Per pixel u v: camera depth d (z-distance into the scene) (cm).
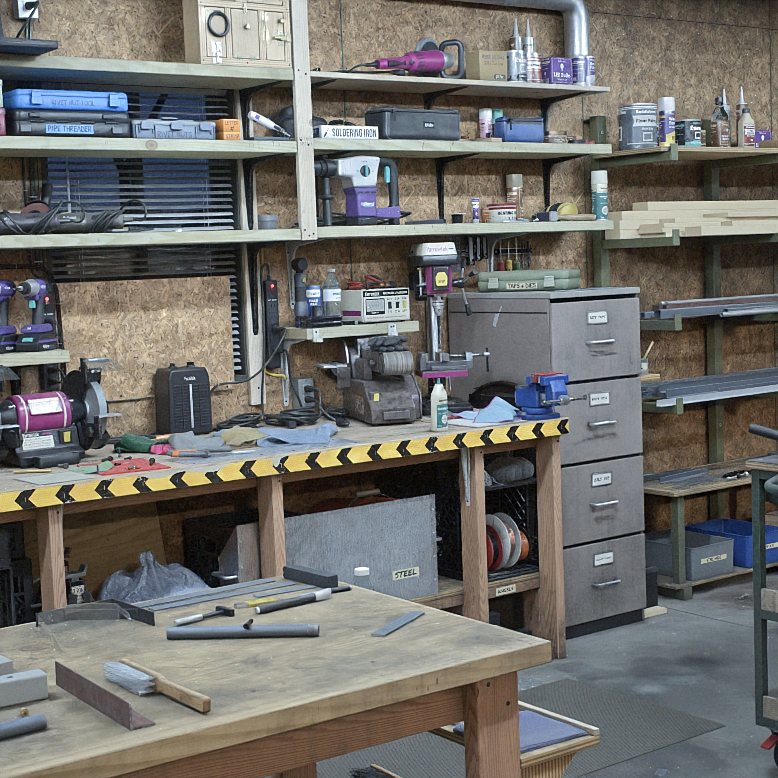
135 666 217.8
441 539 484.9
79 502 405.2
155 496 419.1
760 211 647.8
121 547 482.9
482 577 482.5
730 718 434.8
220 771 206.9
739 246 665.8
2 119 425.1
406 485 522.5
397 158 548.6
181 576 433.6
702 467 640.6
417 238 556.2
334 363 524.7
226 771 207.5
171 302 494.1
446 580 502.6
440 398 468.5
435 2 555.5
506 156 566.7
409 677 216.5
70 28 468.8
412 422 500.9
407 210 552.7
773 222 618.2
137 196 495.0
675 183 638.7
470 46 566.7
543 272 542.8
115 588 433.3
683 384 617.9
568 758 243.7
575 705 452.1
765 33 669.0
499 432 479.7
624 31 615.6
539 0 571.3
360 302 521.7
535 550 516.5
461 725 249.9
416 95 552.4
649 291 632.5
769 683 468.0
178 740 193.8
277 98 516.1
